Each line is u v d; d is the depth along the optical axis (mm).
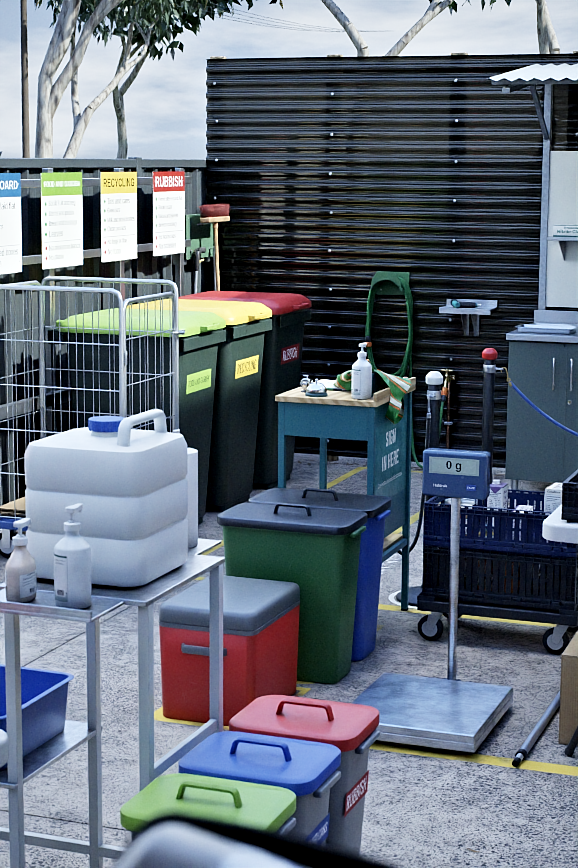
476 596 6224
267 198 11162
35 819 4595
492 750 5162
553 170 9331
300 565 5743
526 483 9468
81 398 8039
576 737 5085
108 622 6564
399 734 5144
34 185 7933
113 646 6240
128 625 6524
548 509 6236
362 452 10441
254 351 8733
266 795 3363
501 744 5215
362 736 3756
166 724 5381
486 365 7662
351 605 5864
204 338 8025
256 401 8846
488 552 6571
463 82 9515
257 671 5340
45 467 3536
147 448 3521
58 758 3784
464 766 5023
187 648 5339
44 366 7333
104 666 5993
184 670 5383
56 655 6121
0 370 8046
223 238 10172
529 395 8872
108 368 7956
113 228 8734
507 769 5000
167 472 3599
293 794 3370
